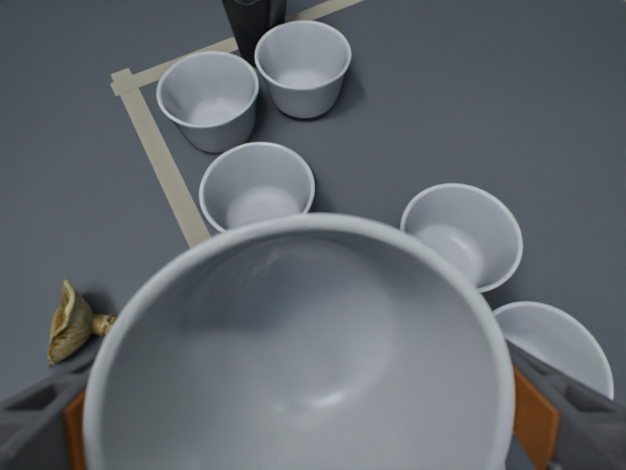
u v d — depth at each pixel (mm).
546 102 443
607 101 444
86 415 80
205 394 128
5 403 78
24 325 339
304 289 136
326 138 421
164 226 378
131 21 494
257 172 367
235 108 425
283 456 126
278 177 369
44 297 349
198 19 496
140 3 507
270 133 424
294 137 422
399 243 83
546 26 493
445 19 497
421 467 108
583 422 74
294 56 432
